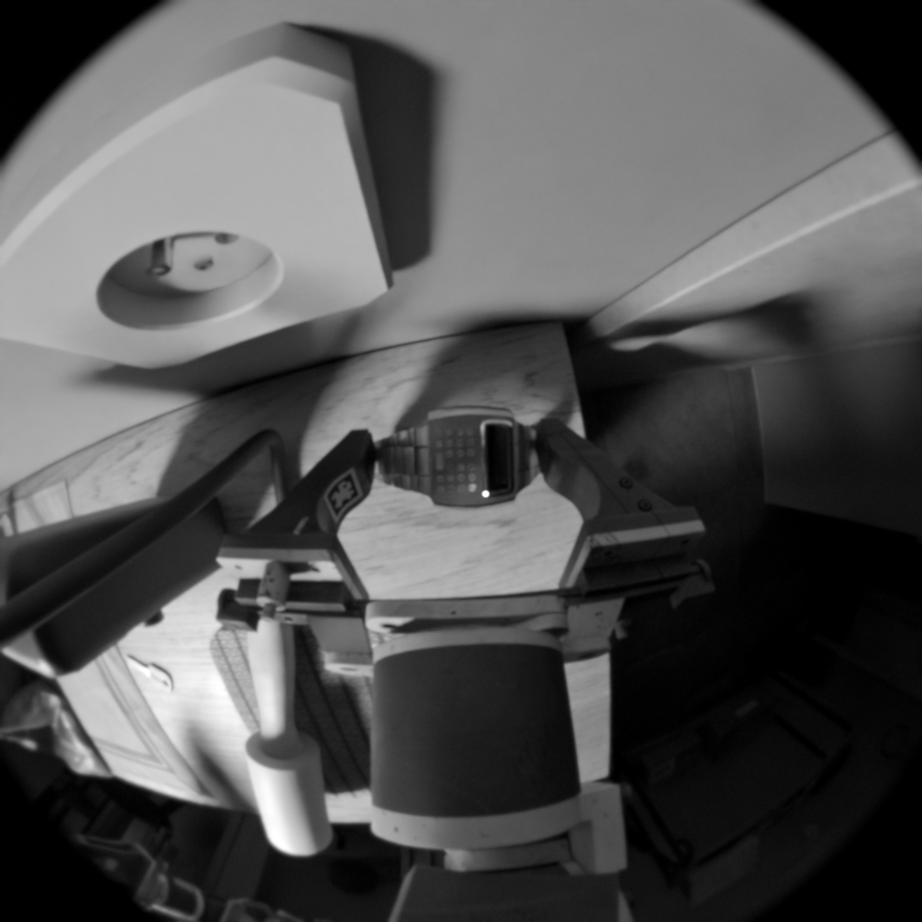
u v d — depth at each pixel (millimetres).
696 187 66
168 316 67
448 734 66
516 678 76
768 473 1122
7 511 167
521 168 62
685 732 1033
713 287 114
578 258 117
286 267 63
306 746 186
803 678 1056
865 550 1376
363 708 205
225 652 195
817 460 859
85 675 186
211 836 874
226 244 58
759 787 704
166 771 200
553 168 62
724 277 102
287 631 183
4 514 160
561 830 51
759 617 1279
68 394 92
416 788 58
